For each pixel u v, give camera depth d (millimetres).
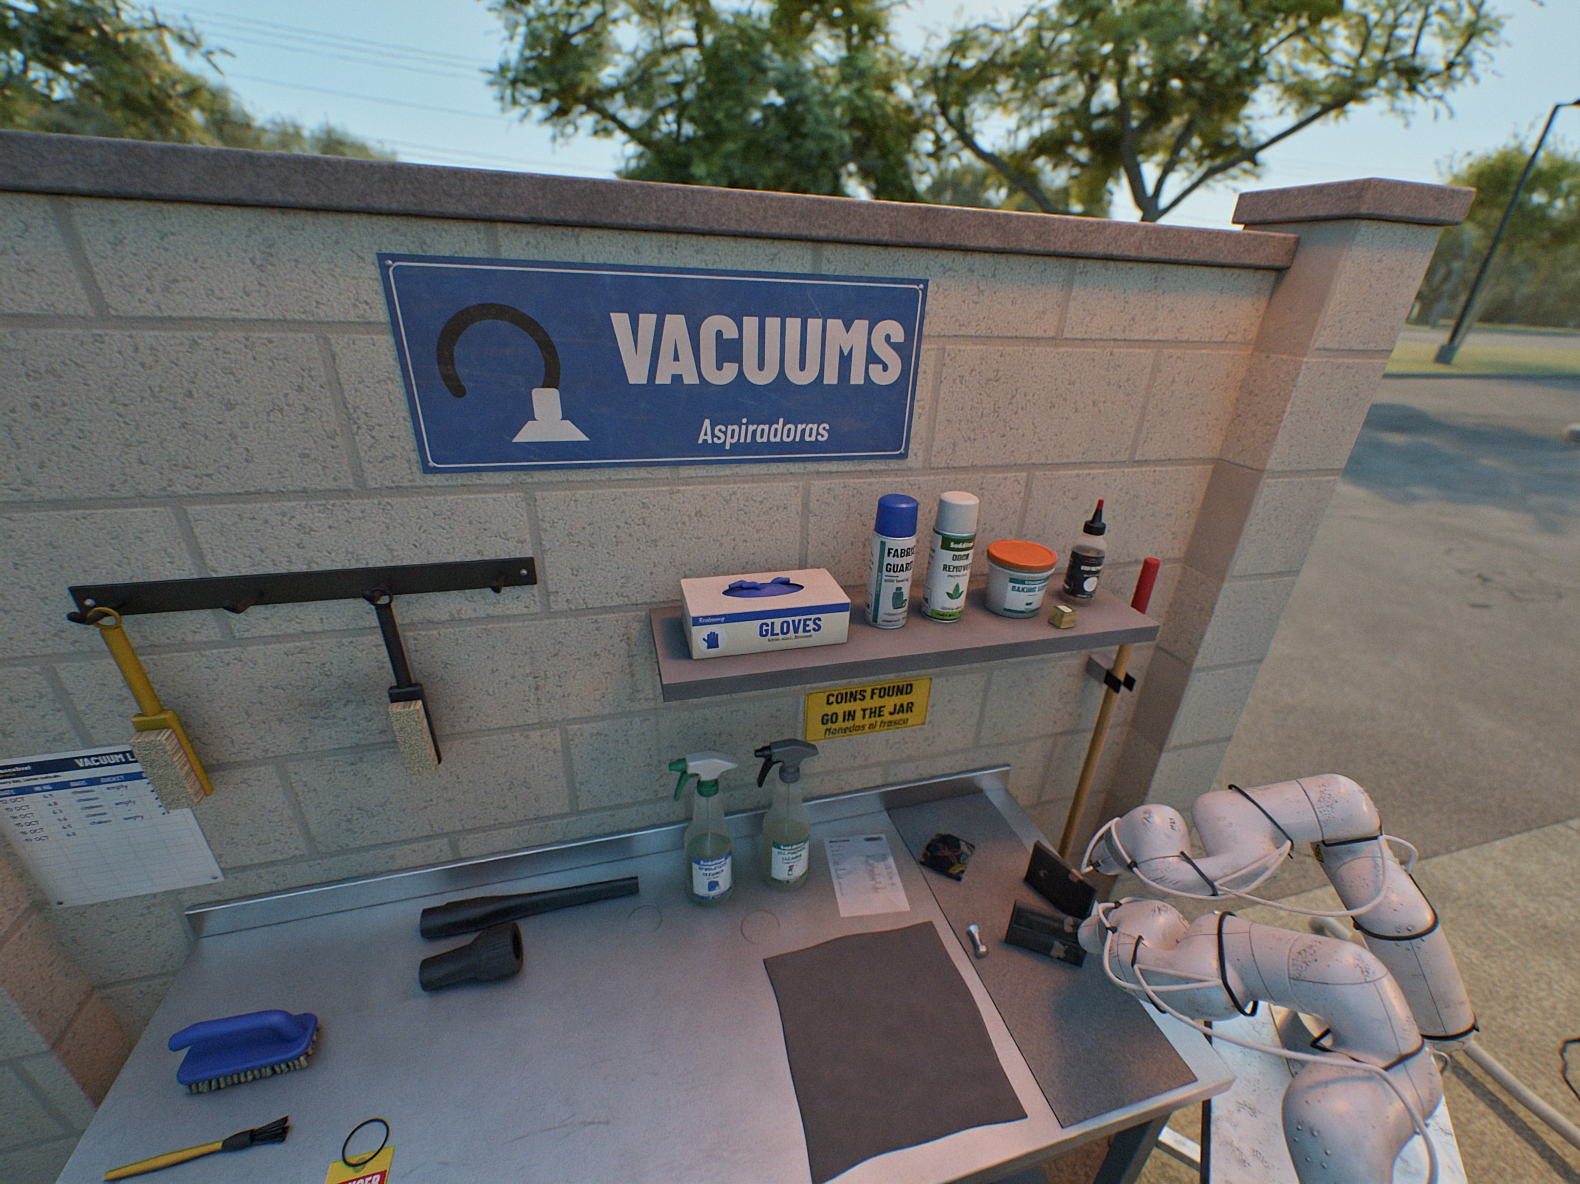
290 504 838
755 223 827
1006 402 1056
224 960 1026
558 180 753
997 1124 870
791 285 887
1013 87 19474
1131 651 1281
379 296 770
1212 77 16788
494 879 1171
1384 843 850
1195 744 1435
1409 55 15469
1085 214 21552
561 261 805
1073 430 1115
